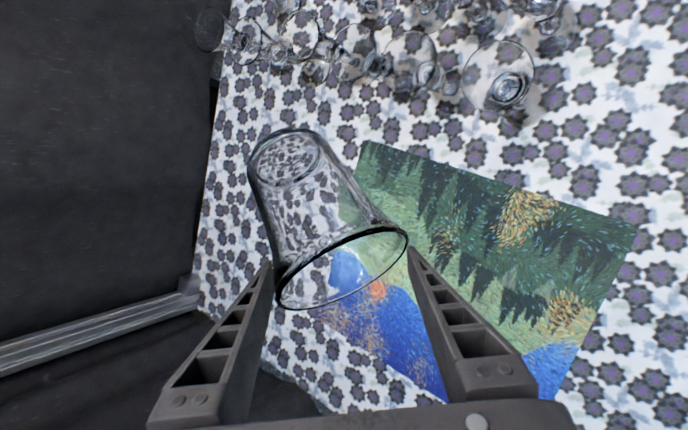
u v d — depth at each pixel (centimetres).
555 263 47.1
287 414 66.9
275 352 76.3
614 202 43.4
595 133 43.8
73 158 61.4
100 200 67.8
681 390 41.6
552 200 46.7
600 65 43.0
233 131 77.4
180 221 84.3
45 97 56.6
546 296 48.0
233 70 75.8
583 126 44.4
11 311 61.6
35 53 54.7
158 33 67.1
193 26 70.9
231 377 12.9
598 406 46.1
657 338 42.4
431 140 54.7
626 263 43.3
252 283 18.6
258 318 17.0
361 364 64.9
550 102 46.1
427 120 54.7
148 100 69.6
